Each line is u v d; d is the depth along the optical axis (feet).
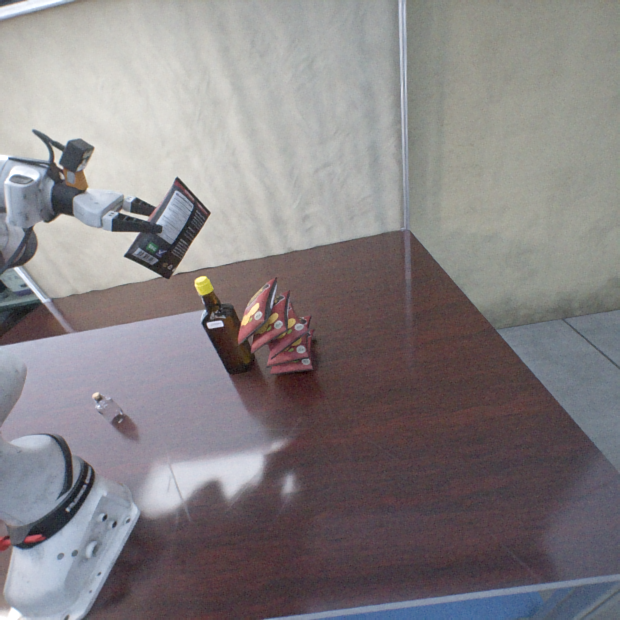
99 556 1.731
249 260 4.877
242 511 1.832
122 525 1.863
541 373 5.360
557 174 4.692
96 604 1.594
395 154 4.152
